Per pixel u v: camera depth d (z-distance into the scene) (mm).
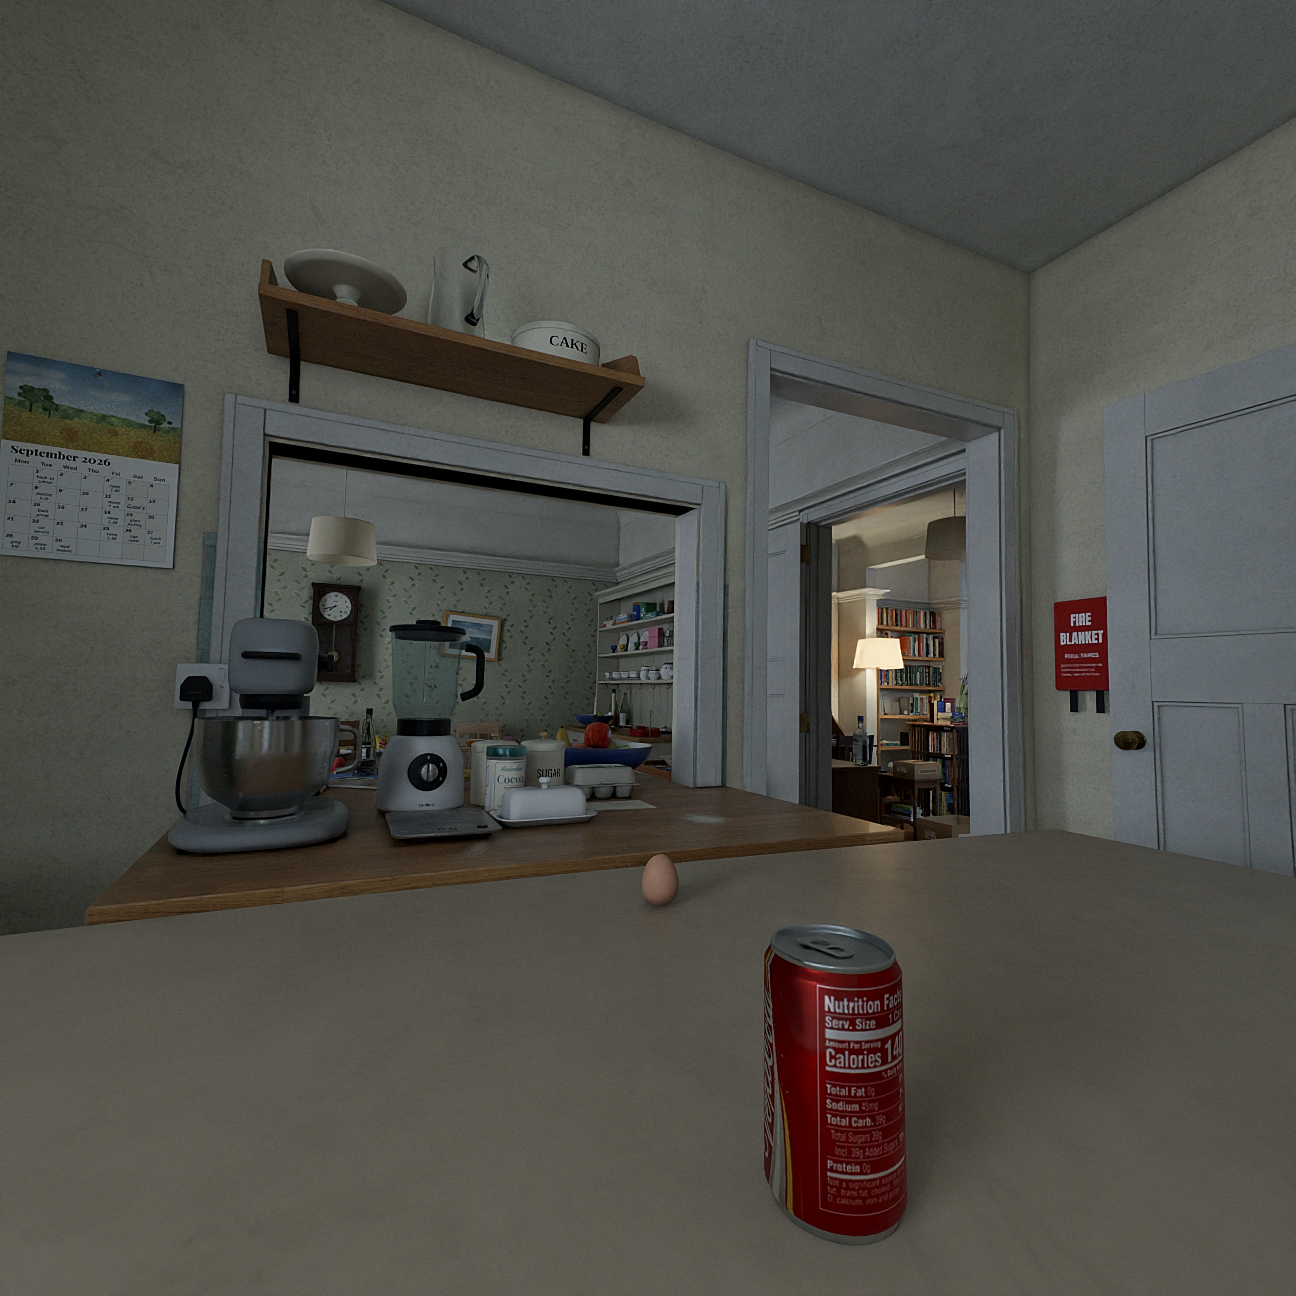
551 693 5449
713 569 1839
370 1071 446
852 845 1224
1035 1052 489
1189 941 729
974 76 1718
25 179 1281
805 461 3570
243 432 1385
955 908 812
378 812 1352
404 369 1474
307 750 1060
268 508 1476
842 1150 316
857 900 832
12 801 1222
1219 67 1707
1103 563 2197
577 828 1225
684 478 1813
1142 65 1697
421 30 1600
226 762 1014
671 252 1853
